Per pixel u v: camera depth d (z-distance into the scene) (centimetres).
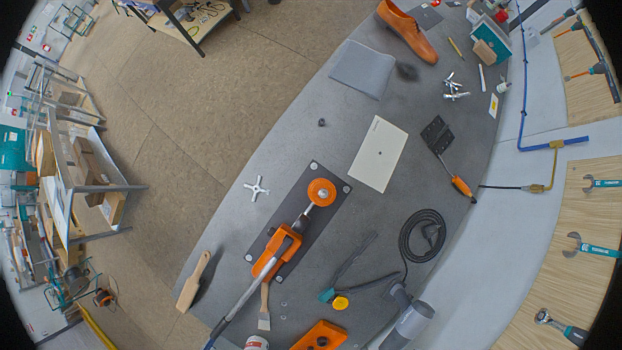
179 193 144.0
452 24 58.4
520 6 45.8
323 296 52.4
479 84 57.3
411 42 54.9
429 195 55.8
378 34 57.9
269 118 145.8
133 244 142.3
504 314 22.5
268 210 55.9
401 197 55.9
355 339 54.1
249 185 54.9
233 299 54.8
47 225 92.1
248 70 147.4
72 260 117.7
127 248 142.1
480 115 56.8
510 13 61.4
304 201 54.9
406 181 56.0
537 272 20.1
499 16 56.0
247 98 146.5
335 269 55.2
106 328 136.0
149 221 143.1
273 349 54.0
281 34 148.6
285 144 56.5
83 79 150.9
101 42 153.2
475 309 32.0
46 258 107.7
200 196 143.9
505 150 52.3
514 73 56.3
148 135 145.9
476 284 37.5
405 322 36.9
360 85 56.4
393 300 53.7
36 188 131.7
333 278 55.1
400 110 56.8
